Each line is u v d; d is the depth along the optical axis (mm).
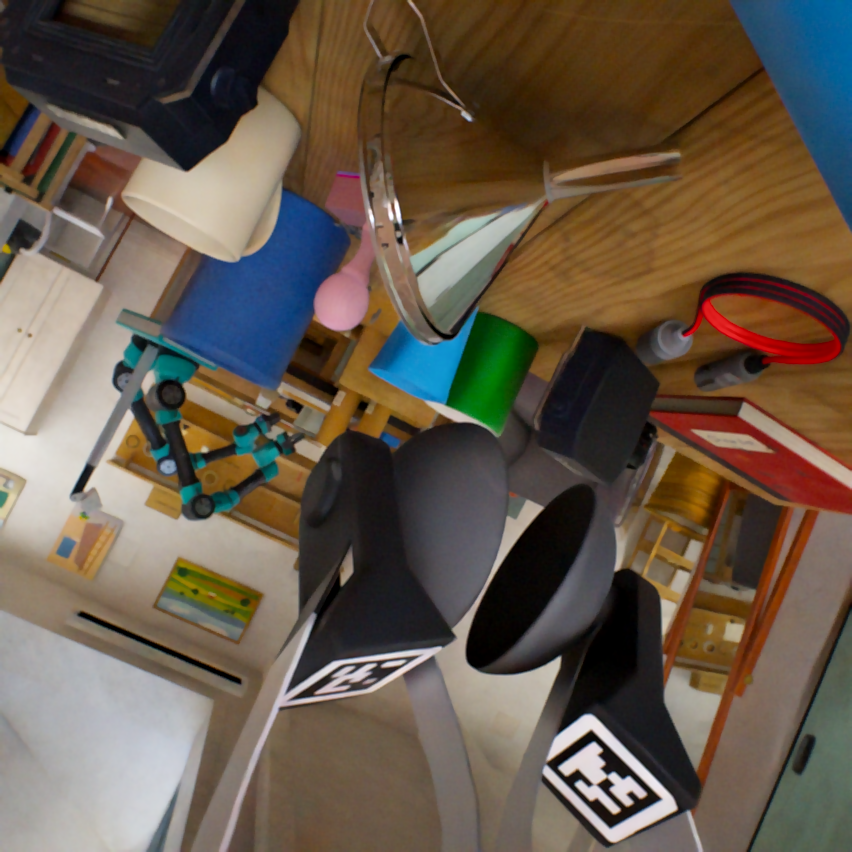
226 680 4939
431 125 296
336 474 122
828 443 597
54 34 288
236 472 5720
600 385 571
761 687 2875
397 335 634
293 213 614
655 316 514
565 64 300
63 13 293
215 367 3151
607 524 131
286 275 616
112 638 4845
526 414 2832
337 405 2522
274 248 610
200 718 4682
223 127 297
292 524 5804
